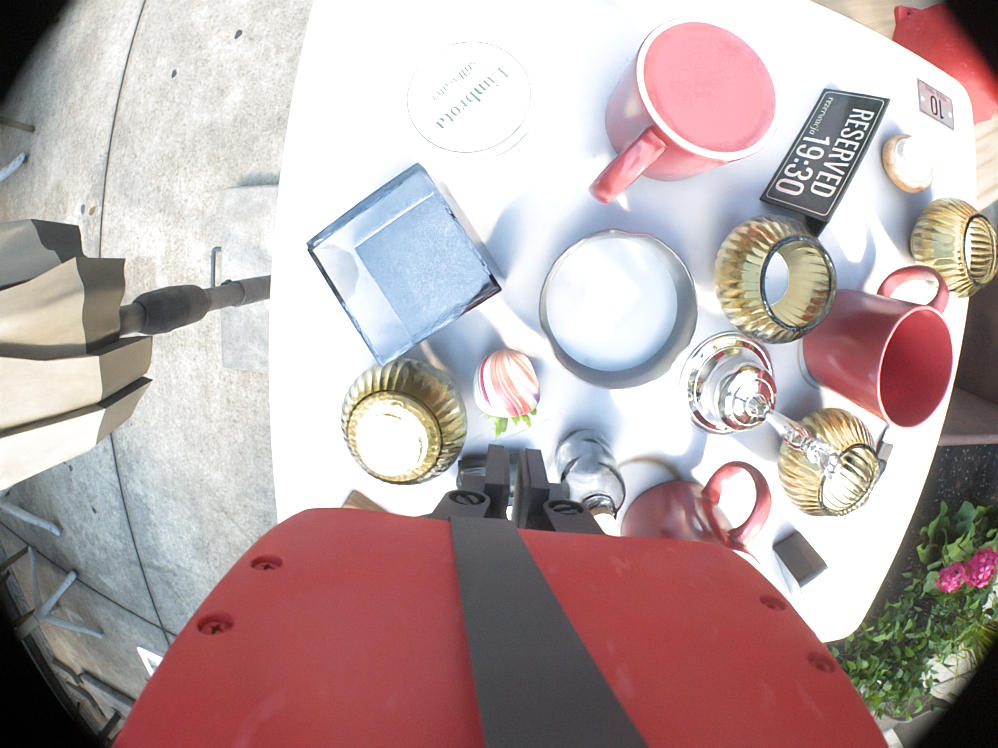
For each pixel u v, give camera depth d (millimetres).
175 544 1661
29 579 1871
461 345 339
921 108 280
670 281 321
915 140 257
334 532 82
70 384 376
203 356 1476
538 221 320
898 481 354
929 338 254
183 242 1395
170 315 707
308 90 302
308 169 315
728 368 307
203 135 1316
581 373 318
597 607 64
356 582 65
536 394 313
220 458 1556
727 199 311
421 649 51
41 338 348
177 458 1567
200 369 1487
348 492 366
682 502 322
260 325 1363
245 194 1279
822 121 280
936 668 1813
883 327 238
